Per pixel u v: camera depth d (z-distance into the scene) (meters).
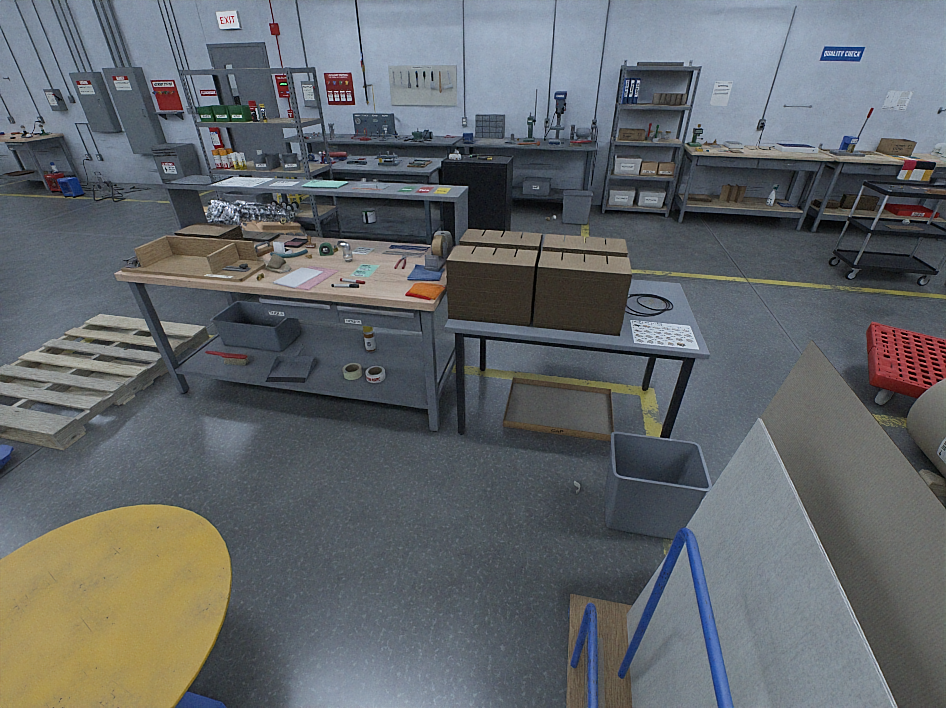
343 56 6.298
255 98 6.860
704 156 5.439
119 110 7.242
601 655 1.531
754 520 1.003
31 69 7.357
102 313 3.825
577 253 2.144
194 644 1.219
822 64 5.244
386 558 1.918
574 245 2.178
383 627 1.680
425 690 1.507
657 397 2.835
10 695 1.107
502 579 1.838
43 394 2.682
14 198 7.335
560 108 5.736
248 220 3.776
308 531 2.029
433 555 1.930
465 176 4.516
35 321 3.711
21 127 7.497
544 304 2.042
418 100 6.396
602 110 6.000
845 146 5.326
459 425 2.513
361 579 1.839
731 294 4.091
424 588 1.807
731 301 3.971
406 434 2.562
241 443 2.502
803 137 5.677
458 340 2.201
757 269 4.588
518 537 2.002
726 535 1.104
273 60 6.516
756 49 5.305
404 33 5.991
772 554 0.913
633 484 1.825
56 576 1.379
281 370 2.749
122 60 6.927
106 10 6.602
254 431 2.584
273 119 4.219
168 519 1.561
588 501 2.165
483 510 2.125
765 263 4.727
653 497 1.846
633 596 1.774
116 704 1.097
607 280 1.917
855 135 5.545
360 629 1.673
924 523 0.769
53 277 4.497
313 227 5.079
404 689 1.509
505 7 5.607
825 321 3.661
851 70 5.214
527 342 2.135
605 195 6.156
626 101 5.613
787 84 5.421
